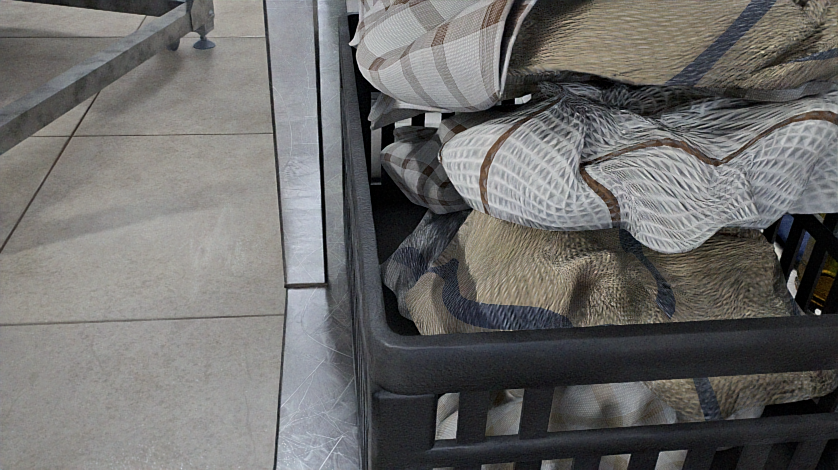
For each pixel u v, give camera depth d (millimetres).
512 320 418
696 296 432
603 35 339
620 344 337
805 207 414
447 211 634
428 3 504
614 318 414
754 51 343
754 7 331
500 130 402
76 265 1041
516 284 427
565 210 368
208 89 1554
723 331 341
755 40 340
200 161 1299
